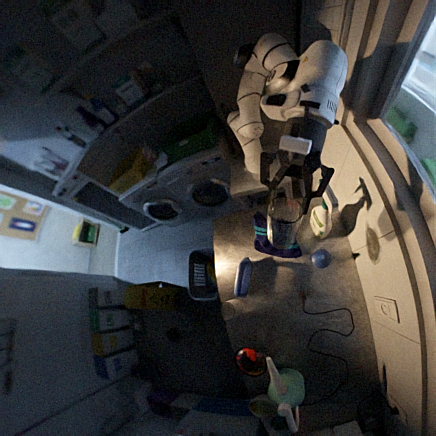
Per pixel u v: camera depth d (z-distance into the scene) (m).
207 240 1.515
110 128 0.404
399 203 0.299
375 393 0.421
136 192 0.774
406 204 0.290
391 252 0.342
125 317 1.079
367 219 0.432
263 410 0.366
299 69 0.157
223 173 1.021
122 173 0.731
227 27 0.231
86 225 1.246
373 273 0.457
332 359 0.482
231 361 1.166
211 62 0.363
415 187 0.284
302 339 0.505
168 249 1.467
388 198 0.335
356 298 0.552
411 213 0.284
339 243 0.612
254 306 0.536
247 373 0.399
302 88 0.154
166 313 1.251
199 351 1.165
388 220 0.330
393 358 0.355
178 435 0.366
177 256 1.450
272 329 0.513
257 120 0.537
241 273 0.490
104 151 0.520
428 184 0.253
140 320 1.128
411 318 0.280
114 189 0.644
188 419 0.548
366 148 0.358
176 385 0.967
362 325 0.522
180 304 1.300
